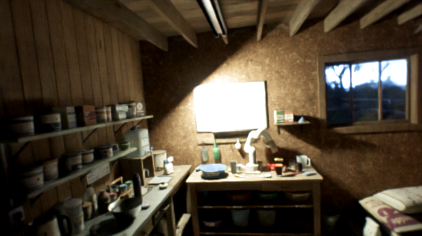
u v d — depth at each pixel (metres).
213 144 3.158
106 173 2.274
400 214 2.277
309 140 2.950
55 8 1.773
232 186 2.654
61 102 1.782
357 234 2.514
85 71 2.072
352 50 2.755
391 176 2.836
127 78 2.800
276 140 3.017
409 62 2.738
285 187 2.516
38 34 1.614
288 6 2.353
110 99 2.433
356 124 2.909
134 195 2.052
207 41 3.021
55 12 1.771
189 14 2.372
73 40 1.945
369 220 2.326
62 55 1.817
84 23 2.096
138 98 3.051
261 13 1.981
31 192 1.250
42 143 1.595
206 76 3.073
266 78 2.953
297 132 2.963
